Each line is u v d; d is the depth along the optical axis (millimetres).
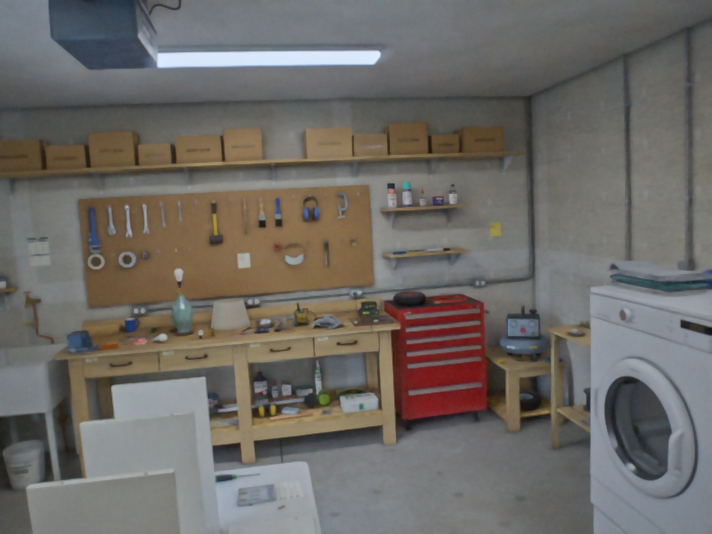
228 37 2570
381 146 4061
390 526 2880
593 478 2315
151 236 4005
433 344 4016
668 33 2831
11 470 3428
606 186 3548
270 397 4259
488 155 4249
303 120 4152
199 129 4022
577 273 3960
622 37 2880
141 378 4111
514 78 3769
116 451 1418
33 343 3947
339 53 2804
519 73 3625
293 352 3699
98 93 3511
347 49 2809
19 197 3840
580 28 2699
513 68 3479
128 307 4047
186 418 1444
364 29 2569
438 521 2901
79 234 3937
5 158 3585
